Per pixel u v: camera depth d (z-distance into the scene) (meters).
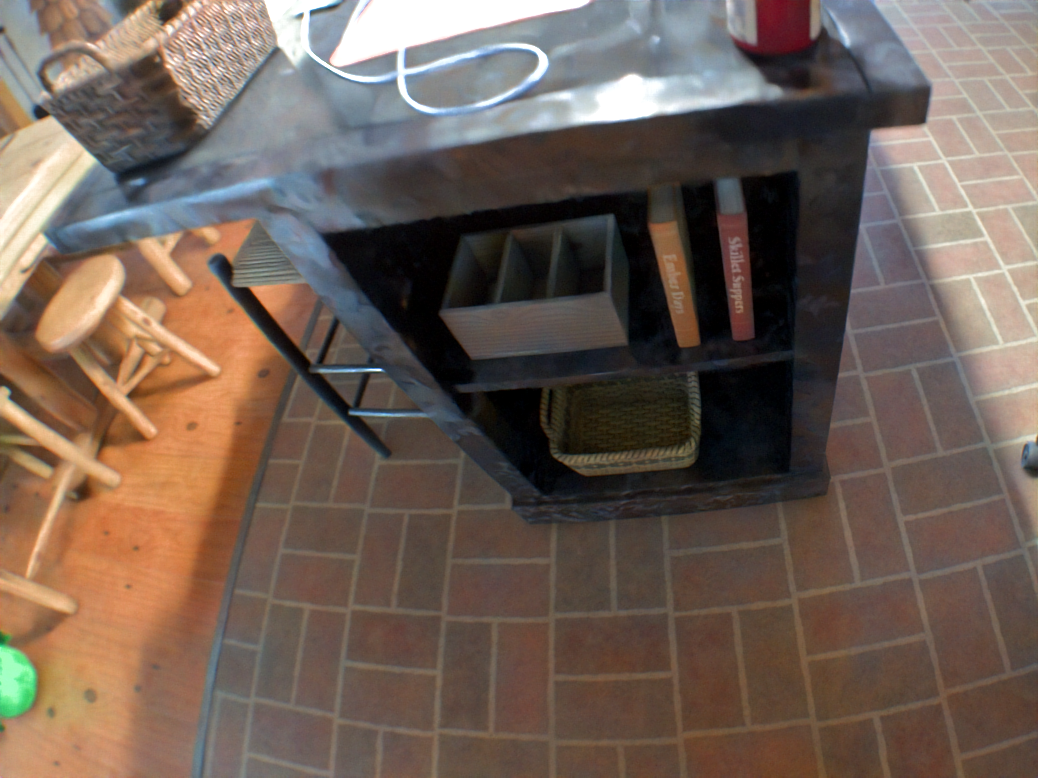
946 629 0.870
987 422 1.154
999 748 0.707
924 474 1.090
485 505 1.089
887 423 1.178
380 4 0.636
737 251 0.615
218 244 1.730
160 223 0.404
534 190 0.477
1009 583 0.912
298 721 0.734
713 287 0.800
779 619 0.915
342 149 0.410
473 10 0.574
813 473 1.013
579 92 0.432
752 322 0.714
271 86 0.517
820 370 0.740
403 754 0.722
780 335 0.737
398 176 0.411
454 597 0.948
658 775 0.726
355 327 0.583
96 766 0.540
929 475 1.087
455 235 0.811
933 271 1.460
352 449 1.176
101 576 0.862
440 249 0.825
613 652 0.882
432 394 0.695
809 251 0.570
